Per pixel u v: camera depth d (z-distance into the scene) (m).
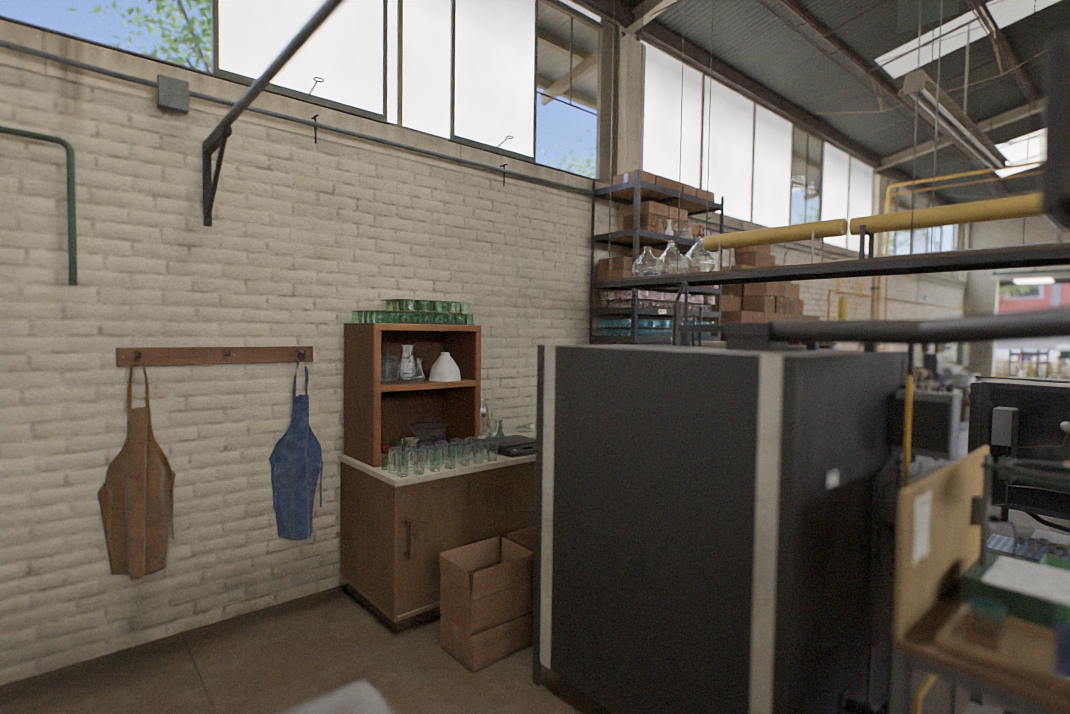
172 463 3.148
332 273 3.702
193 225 3.168
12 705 2.582
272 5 3.421
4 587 2.712
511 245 4.676
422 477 3.207
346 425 3.682
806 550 1.893
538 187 4.831
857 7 5.936
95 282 2.893
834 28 6.248
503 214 4.606
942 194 12.645
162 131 3.057
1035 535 4.510
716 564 2.015
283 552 3.565
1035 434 4.007
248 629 3.258
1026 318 1.531
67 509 2.858
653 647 2.233
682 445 2.115
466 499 3.463
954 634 1.693
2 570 2.706
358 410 3.535
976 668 1.542
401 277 4.030
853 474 2.145
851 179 9.478
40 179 2.743
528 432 4.551
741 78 6.895
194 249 3.177
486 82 4.476
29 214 2.720
